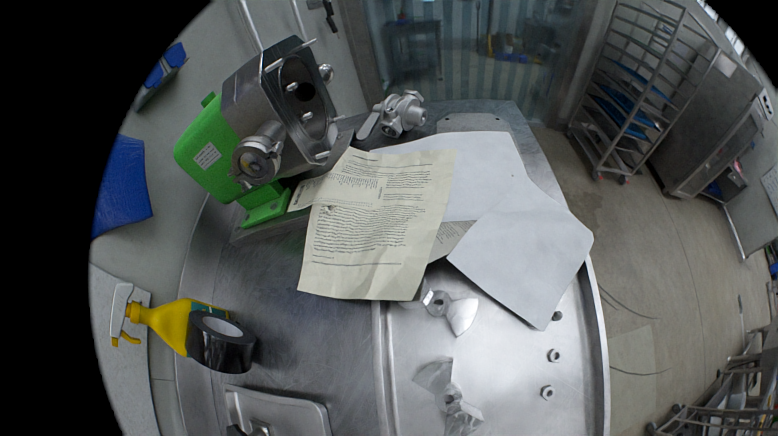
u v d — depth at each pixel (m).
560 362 0.239
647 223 1.381
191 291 0.194
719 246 1.381
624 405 0.960
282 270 0.277
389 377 0.229
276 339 0.244
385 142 0.359
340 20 0.499
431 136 0.345
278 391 0.219
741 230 1.207
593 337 0.237
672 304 1.160
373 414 0.221
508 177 0.310
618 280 1.219
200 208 0.217
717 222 1.520
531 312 0.243
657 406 0.924
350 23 0.560
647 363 1.036
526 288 0.251
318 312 0.259
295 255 0.285
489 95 1.879
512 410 0.222
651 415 0.908
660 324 1.116
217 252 0.277
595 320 0.234
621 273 1.235
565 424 0.213
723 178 1.346
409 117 0.325
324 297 0.265
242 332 0.217
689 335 1.072
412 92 0.316
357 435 0.210
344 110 0.941
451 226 0.264
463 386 0.231
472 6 1.632
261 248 0.290
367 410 0.222
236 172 0.127
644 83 0.595
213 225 0.258
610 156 1.624
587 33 0.636
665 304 1.162
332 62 0.642
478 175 0.308
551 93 1.379
